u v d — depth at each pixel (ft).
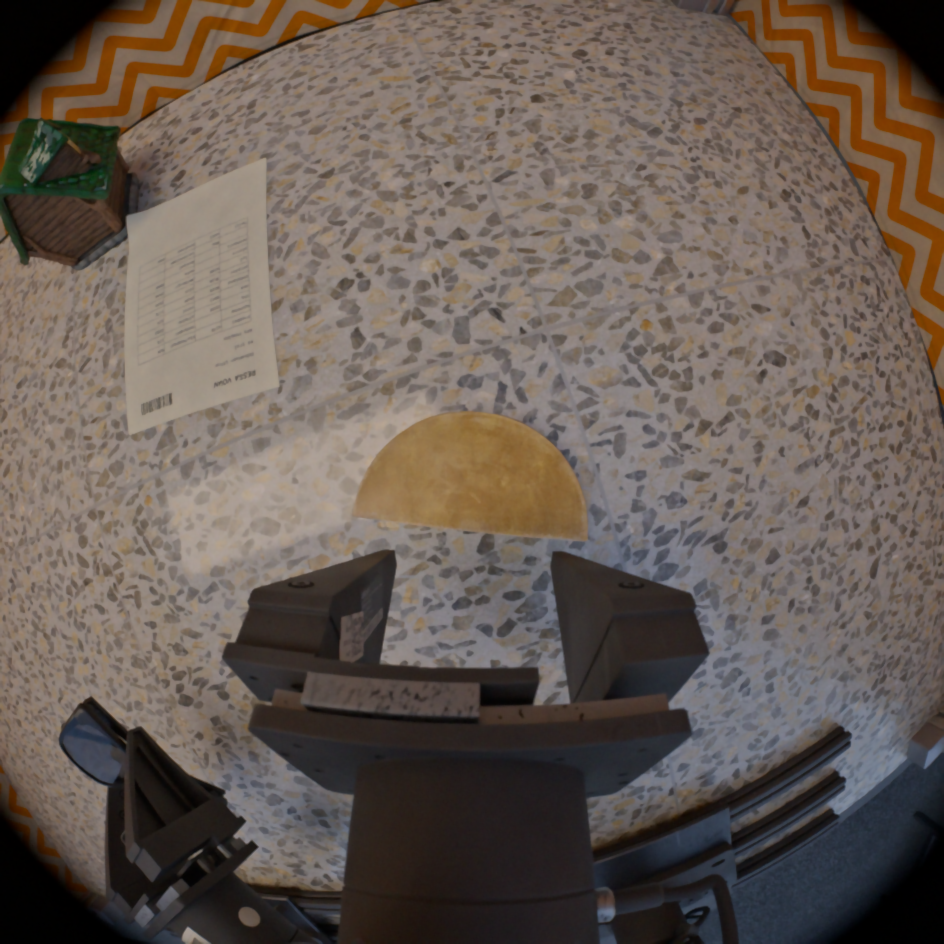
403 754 0.254
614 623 0.340
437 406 0.874
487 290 0.876
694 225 0.881
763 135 0.885
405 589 0.872
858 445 0.881
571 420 0.876
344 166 0.876
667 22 0.887
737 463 0.878
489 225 0.877
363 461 0.873
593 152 0.880
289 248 0.874
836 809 0.876
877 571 0.880
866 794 0.887
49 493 0.866
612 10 0.885
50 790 0.855
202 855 0.437
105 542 0.867
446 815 0.219
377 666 0.293
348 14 0.851
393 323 0.875
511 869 0.190
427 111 0.878
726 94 0.885
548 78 0.881
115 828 0.468
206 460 0.870
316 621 0.335
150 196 0.872
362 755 0.262
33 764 0.855
